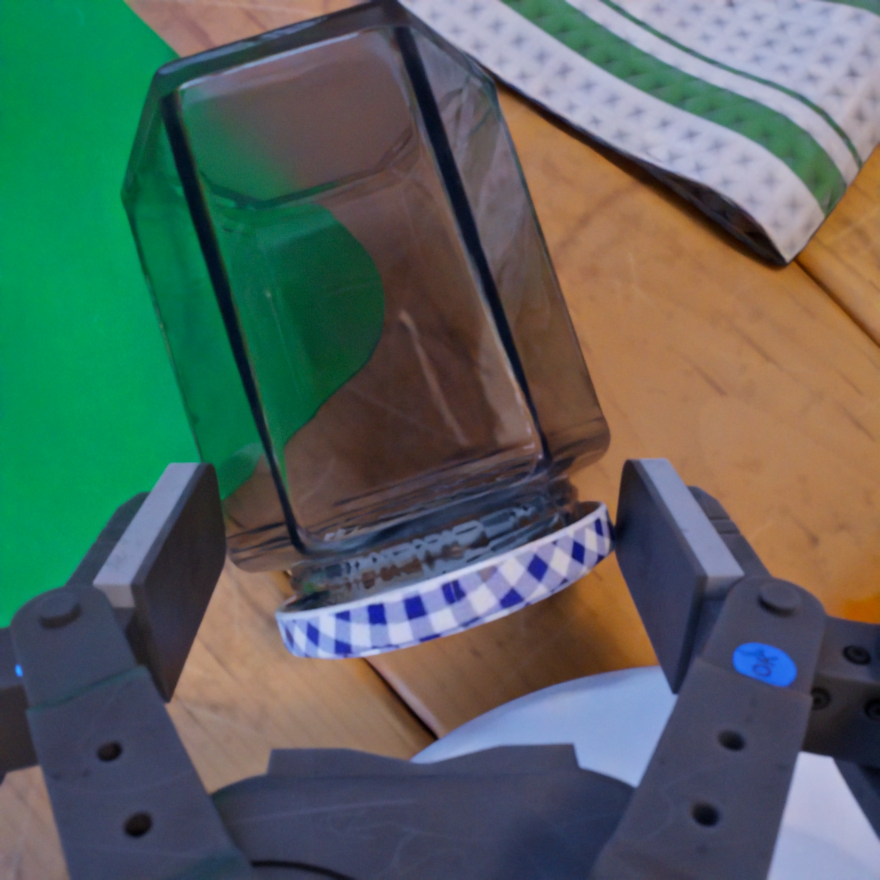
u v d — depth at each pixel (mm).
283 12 191
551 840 62
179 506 112
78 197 182
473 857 61
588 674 169
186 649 112
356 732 167
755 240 180
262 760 167
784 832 132
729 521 116
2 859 164
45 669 79
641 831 56
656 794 59
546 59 183
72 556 171
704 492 124
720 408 177
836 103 171
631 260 182
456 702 168
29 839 164
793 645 82
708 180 171
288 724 168
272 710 168
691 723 66
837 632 92
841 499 174
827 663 86
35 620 86
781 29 179
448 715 168
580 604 171
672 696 130
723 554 101
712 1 185
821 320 179
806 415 176
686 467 175
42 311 178
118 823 56
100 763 62
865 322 181
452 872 59
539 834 63
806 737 90
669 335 179
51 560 170
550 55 183
